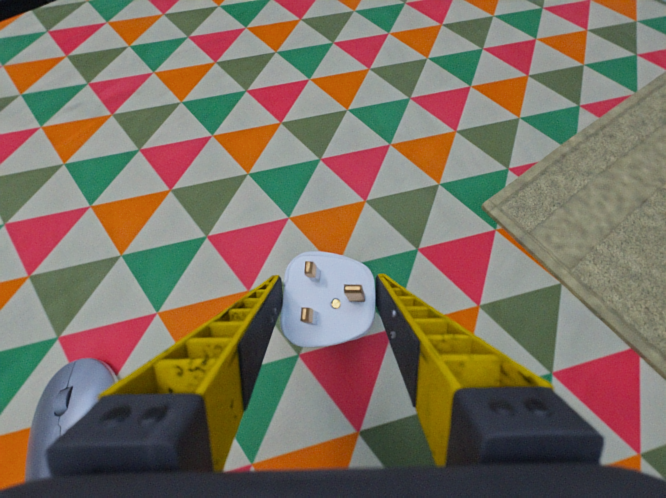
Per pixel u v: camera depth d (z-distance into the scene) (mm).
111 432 51
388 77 327
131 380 66
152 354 209
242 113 305
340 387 200
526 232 243
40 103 312
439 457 70
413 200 261
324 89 319
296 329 146
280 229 250
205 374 72
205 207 259
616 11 376
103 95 316
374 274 233
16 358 209
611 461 183
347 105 309
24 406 196
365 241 245
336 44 350
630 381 201
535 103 310
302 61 338
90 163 279
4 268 236
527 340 213
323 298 149
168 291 228
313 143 288
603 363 206
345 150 285
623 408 195
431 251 241
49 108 309
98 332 216
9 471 182
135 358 208
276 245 244
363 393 199
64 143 289
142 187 268
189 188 267
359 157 281
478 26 364
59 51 346
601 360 207
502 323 217
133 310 222
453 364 73
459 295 226
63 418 175
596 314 218
